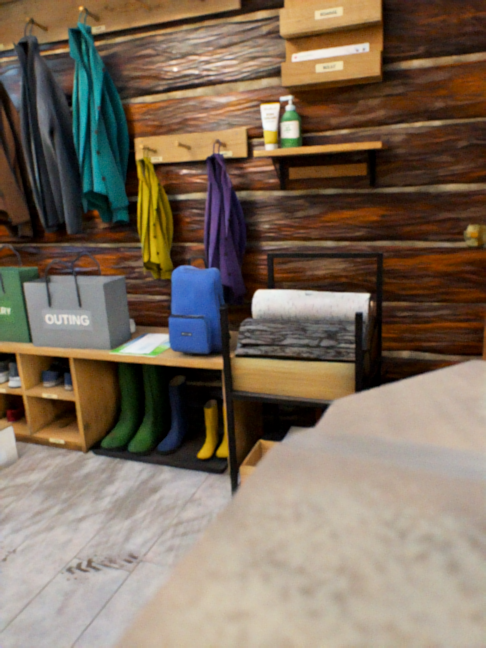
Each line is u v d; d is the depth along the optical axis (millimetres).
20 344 2181
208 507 1791
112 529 1703
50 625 1338
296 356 1599
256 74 1920
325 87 1833
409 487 361
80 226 2259
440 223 1828
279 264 2073
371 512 336
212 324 1880
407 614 257
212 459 2094
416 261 1892
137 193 2219
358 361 1461
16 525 1750
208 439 2134
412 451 447
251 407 2121
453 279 1861
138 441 2158
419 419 537
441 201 1809
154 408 2241
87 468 2085
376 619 255
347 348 1570
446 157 1772
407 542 305
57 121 2087
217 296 1866
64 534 1690
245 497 359
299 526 324
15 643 1290
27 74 2091
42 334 2115
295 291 1796
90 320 2027
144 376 2226
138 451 2130
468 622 249
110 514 1782
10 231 2415
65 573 1517
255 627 253
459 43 1675
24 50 2086
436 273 1878
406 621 251
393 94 1777
